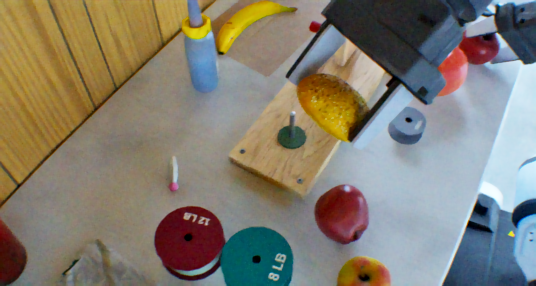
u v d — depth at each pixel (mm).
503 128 1765
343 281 482
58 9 555
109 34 658
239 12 787
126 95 714
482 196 1301
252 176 619
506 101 690
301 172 600
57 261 547
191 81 728
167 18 762
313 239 562
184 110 692
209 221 542
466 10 342
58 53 587
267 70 738
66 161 640
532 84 1910
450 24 320
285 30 796
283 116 657
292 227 572
